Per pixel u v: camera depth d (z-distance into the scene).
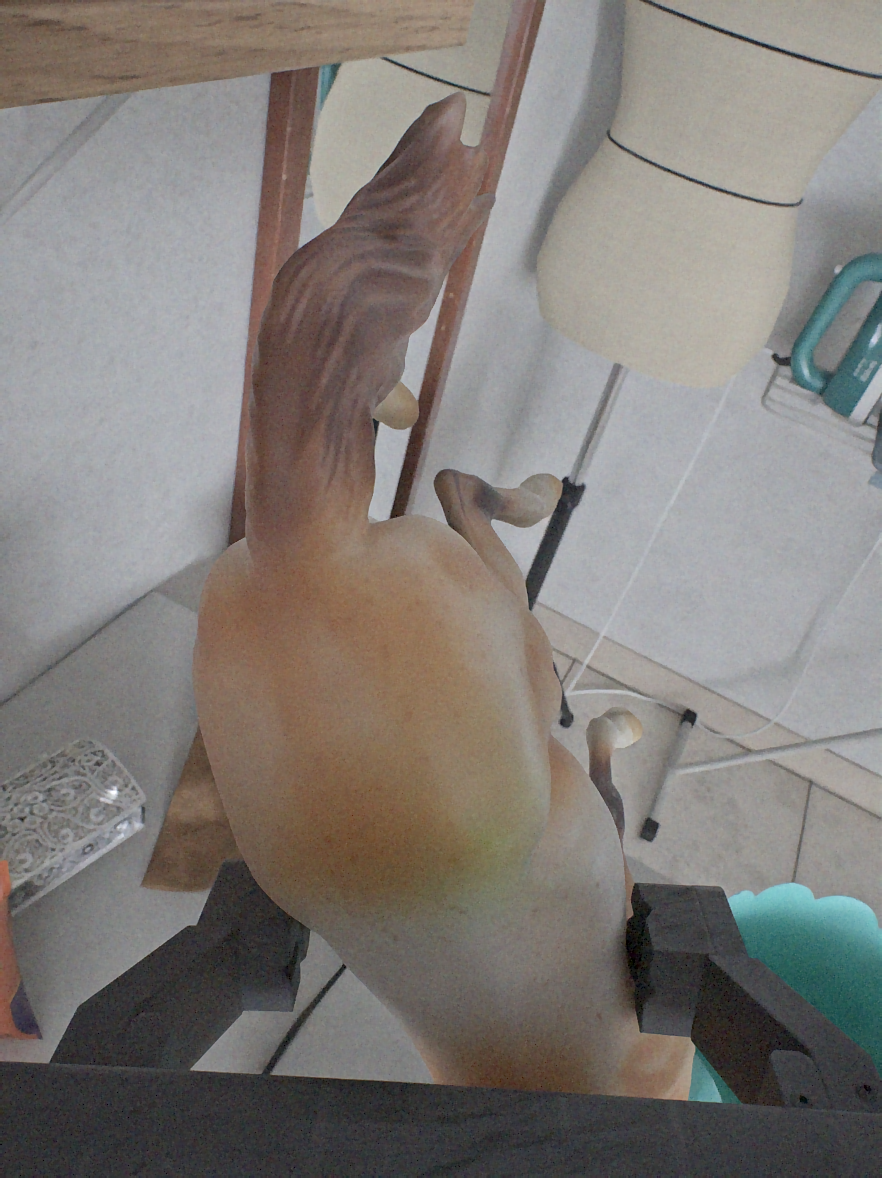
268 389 0.115
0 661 0.624
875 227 1.343
